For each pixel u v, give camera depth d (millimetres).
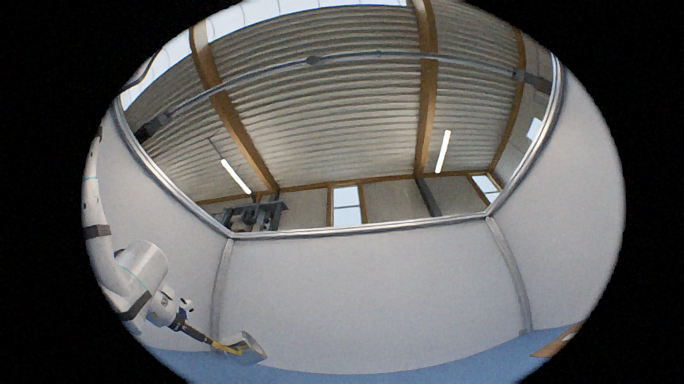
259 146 5487
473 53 2713
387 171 6768
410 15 1861
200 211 797
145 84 2058
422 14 1600
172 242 593
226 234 994
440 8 1358
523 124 3994
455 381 251
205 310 641
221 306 735
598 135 149
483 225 963
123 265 102
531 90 2824
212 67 2575
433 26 1845
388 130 5277
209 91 2215
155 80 2044
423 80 3616
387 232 1014
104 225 73
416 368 472
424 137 4901
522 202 687
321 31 2431
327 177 6884
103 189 219
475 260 821
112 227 264
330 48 2974
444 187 6385
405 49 2933
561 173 415
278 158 5913
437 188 6388
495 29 1450
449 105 4456
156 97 2695
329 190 6734
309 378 415
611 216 155
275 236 1028
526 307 529
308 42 2737
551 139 418
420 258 880
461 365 380
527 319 477
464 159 6374
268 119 4629
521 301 580
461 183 6438
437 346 542
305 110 4574
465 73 3404
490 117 4644
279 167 6346
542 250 542
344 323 683
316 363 531
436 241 937
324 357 557
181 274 591
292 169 6526
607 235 168
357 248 961
